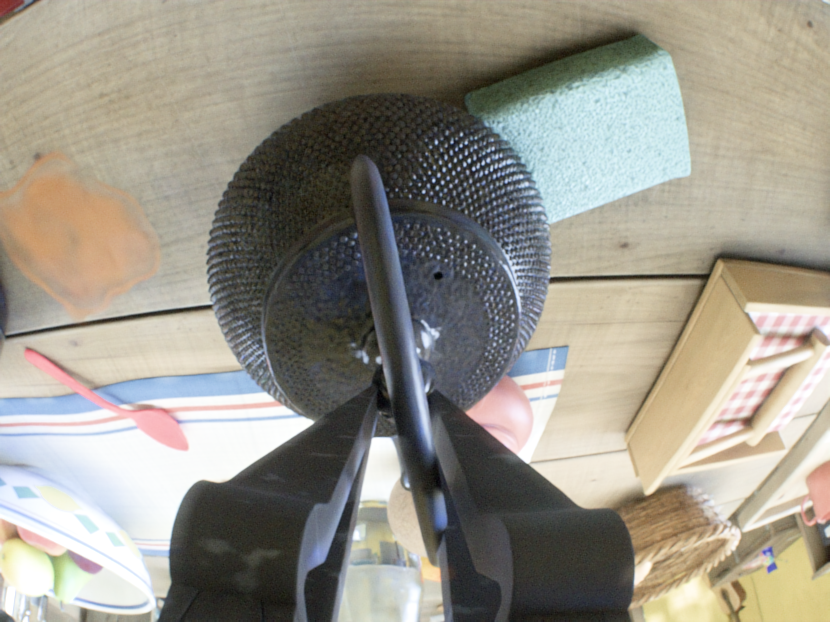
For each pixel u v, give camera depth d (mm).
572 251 269
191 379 319
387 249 90
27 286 244
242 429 365
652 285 292
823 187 231
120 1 142
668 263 278
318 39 176
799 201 241
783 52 170
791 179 229
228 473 413
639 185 204
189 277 260
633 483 496
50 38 143
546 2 168
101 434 361
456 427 113
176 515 63
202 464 400
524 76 188
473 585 102
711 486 541
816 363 291
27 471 356
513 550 66
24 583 344
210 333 292
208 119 195
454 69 191
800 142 210
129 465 398
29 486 332
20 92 157
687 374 313
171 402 336
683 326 321
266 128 203
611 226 257
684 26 170
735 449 400
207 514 64
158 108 186
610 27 175
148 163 205
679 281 291
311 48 178
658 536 469
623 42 177
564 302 298
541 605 64
